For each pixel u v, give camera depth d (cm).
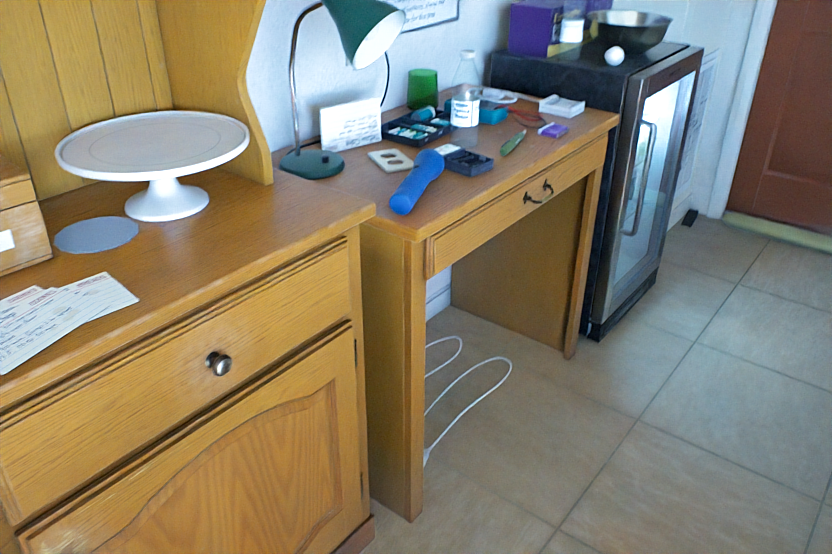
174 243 101.0
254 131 116.0
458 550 152.0
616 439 182.1
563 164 158.4
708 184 295.9
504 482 169.0
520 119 171.8
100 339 80.6
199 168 98.6
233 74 113.4
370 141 155.7
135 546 95.9
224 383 99.6
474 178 138.6
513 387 200.1
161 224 106.4
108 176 95.3
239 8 106.3
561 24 189.3
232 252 98.7
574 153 162.4
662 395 197.5
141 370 87.1
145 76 121.4
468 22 196.7
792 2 251.4
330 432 126.1
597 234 201.6
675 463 174.8
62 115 112.1
